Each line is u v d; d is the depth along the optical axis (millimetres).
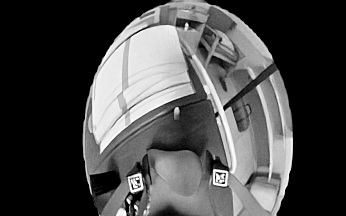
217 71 1070
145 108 149
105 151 104
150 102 153
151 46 94
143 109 147
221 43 506
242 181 965
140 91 121
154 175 142
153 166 114
